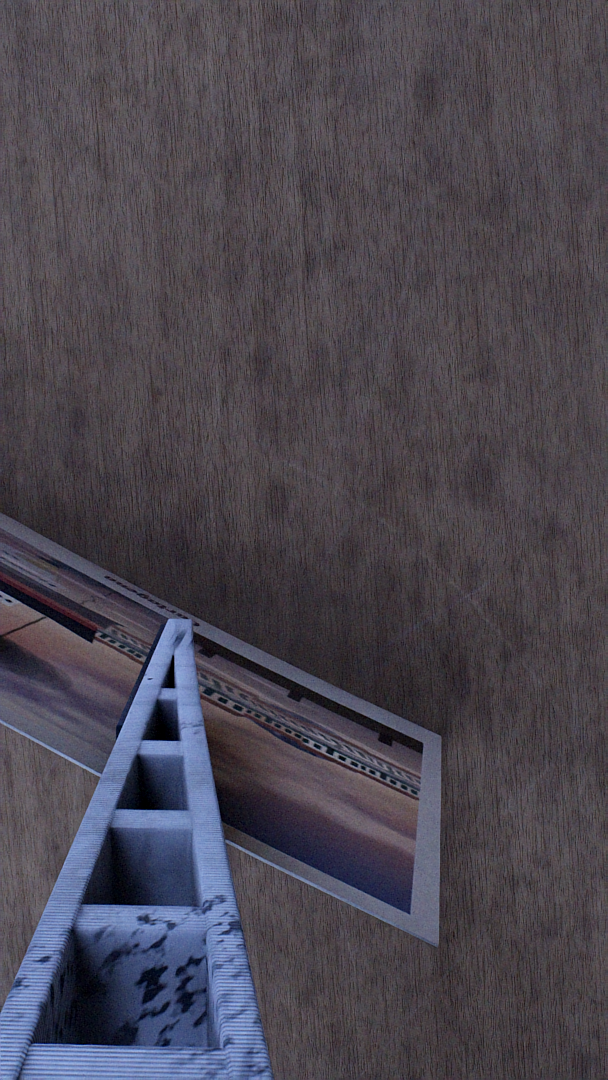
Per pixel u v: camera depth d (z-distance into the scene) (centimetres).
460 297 20.2
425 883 13.2
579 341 19.9
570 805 20.5
